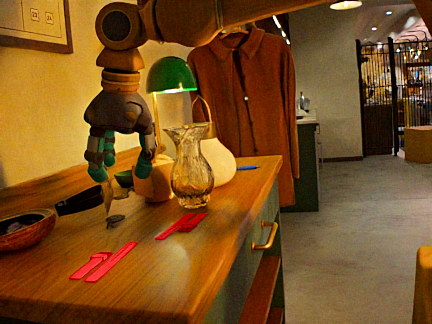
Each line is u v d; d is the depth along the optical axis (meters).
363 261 2.553
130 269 0.455
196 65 1.706
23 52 0.805
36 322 0.413
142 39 0.553
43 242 0.582
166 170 0.777
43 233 0.560
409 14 6.964
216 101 1.756
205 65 1.720
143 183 0.776
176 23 0.502
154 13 0.514
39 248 0.555
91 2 1.079
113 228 0.627
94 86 1.090
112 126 0.564
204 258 0.470
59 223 0.685
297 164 1.686
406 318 1.814
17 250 0.552
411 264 2.397
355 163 6.072
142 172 0.623
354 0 3.895
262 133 1.700
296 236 3.188
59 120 0.929
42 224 0.550
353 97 6.133
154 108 1.162
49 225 0.567
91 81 1.075
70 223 0.679
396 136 6.277
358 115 6.166
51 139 0.896
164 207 0.732
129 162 1.199
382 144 6.378
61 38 0.917
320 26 6.048
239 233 0.560
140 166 0.621
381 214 3.475
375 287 2.180
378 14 7.149
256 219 0.810
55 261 0.498
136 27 0.518
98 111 0.557
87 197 0.812
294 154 1.665
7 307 0.401
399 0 5.649
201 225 0.601
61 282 0.430
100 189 0.752
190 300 0.368
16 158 0.779
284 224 3.527
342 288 2.228
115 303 0.373
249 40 1.616
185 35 0.503
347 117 6.217
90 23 1.074
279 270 1.281
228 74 1.665
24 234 0.524
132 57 0.547
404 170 5.186
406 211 3.464
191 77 1.103
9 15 0.740
